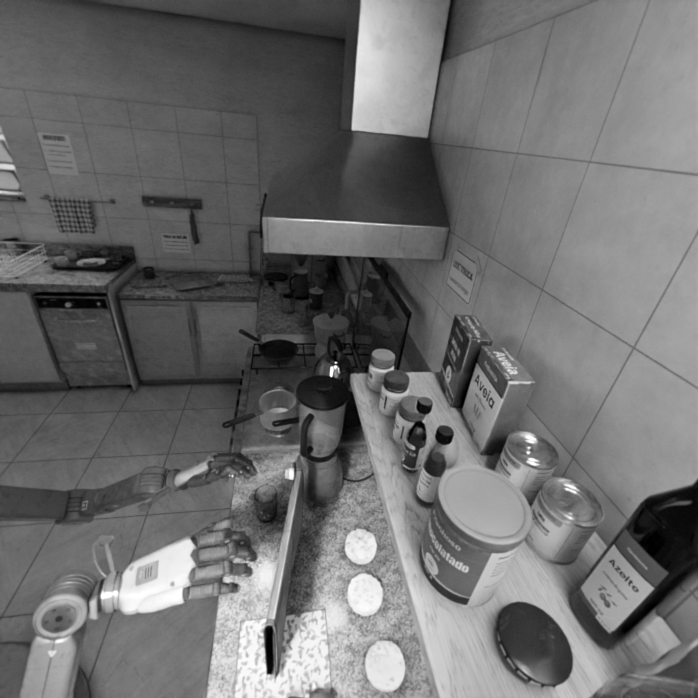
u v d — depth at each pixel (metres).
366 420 0.699
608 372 0.515
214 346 2.903
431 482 0.514
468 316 0.764
